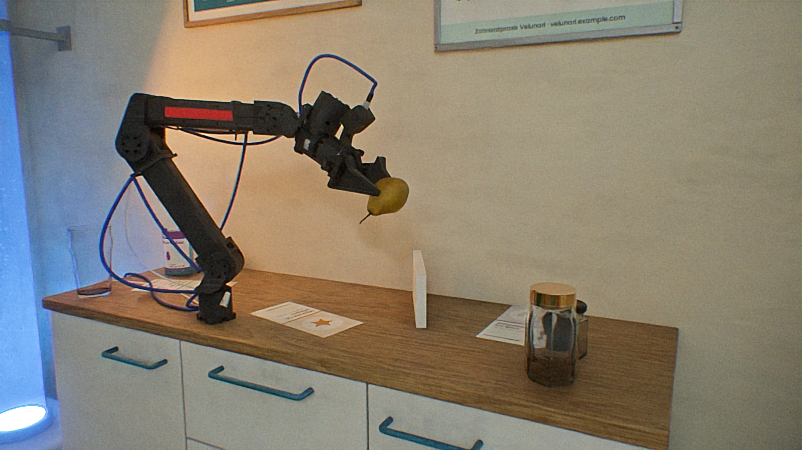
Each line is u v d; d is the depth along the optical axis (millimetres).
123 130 977
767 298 939
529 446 744
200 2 1424
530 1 1047
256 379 962
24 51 1806
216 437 1027
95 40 1641
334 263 1344
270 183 1404
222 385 1002
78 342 1190
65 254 1844
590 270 1067
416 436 785
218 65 1434
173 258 1382
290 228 1393
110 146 1670
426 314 1087
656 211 1001
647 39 973
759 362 956
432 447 814
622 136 1011
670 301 1009
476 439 779
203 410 1034
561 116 1056
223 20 1389
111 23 1600
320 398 901
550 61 1052
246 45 1383
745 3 901
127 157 984
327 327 1013
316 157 999
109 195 1701
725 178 945
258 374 958
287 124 987
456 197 1176
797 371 932
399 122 1215
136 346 1102
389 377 823
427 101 1178
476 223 1162
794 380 936
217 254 1025
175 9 1478
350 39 1245
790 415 945
